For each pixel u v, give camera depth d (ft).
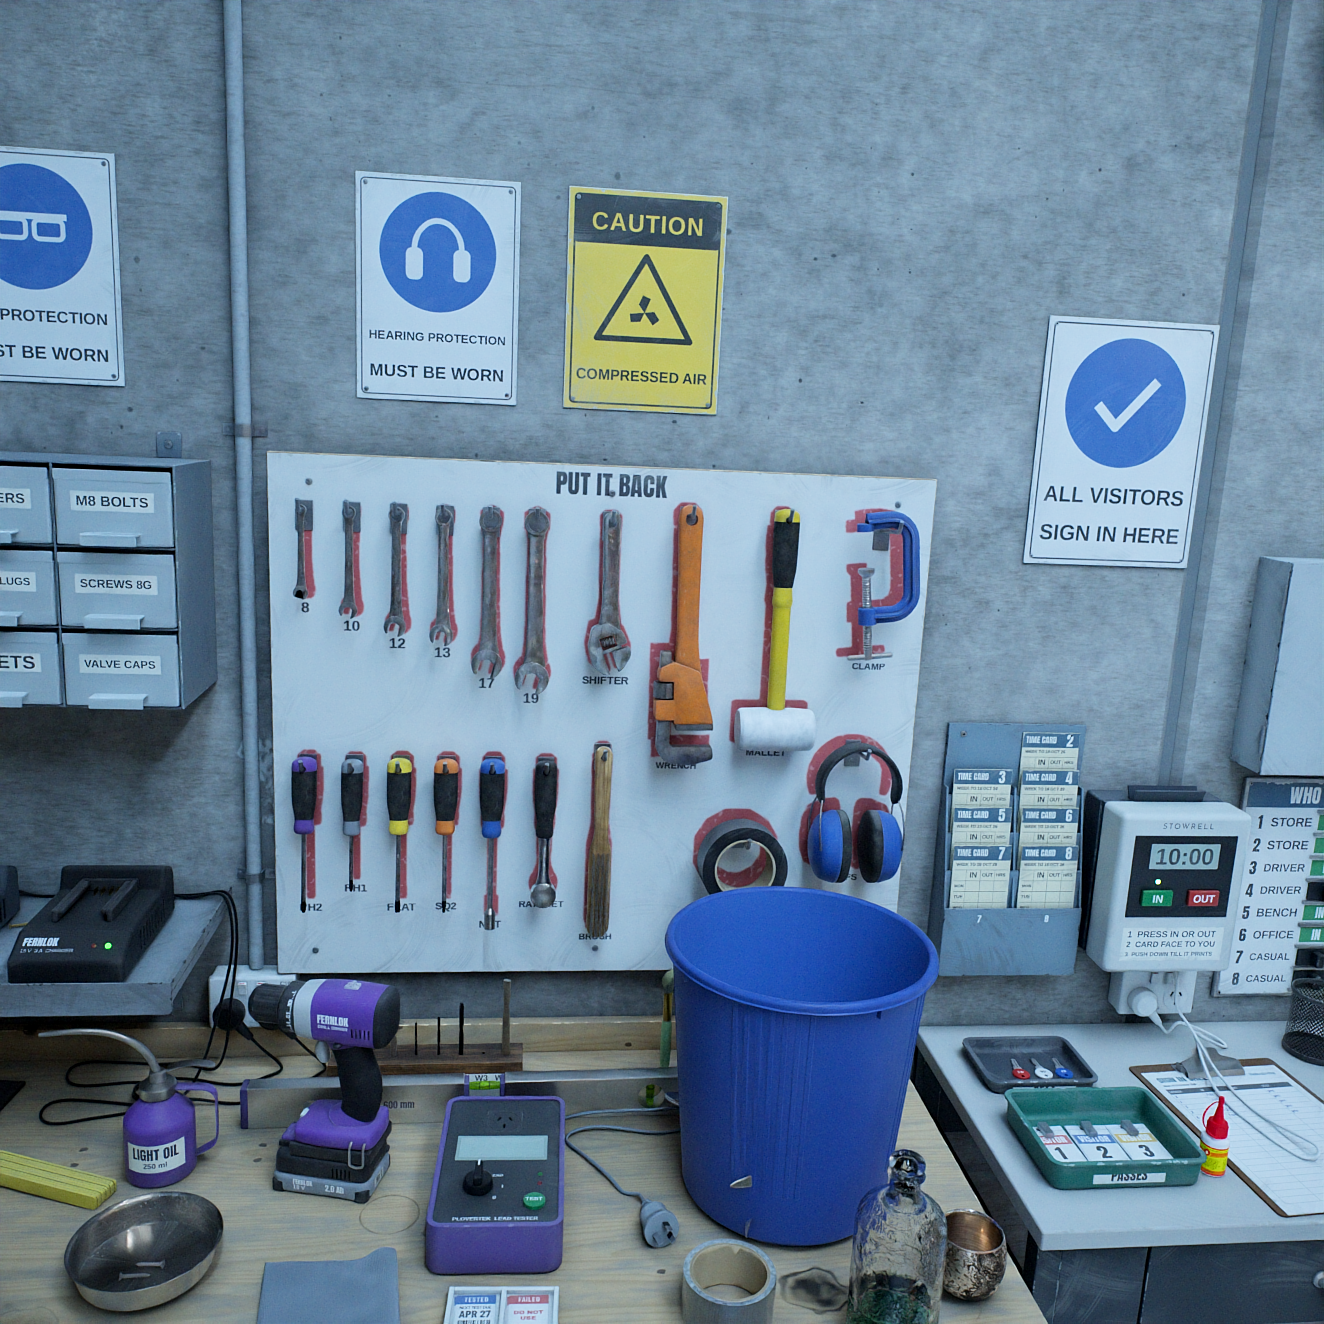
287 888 5.109
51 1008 4.294
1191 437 5.252
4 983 4.341
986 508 5.229
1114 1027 5.794
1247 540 5.398
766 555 5.040
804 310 4.962
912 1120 5.049
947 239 4.967
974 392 5.115
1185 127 4.981
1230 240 5.116
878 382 5.059
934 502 5.076
